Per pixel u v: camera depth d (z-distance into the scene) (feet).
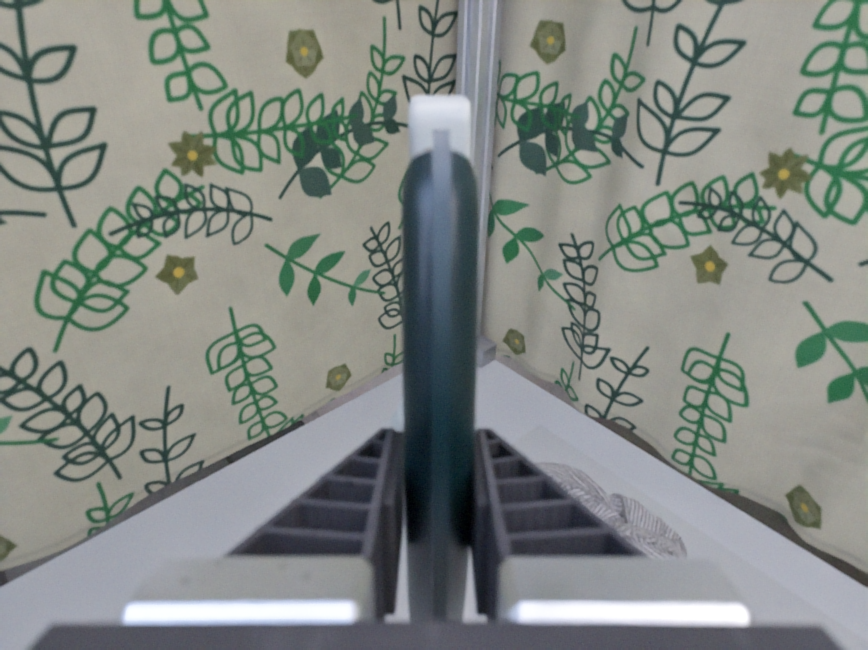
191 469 1.914
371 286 2.109
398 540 0.390
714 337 1.699
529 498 0.363
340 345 2.125
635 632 0.197
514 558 0.258
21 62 1.192
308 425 2.111
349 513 0.329
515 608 0.231
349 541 0.299
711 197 1.585
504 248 2.194
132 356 1.614
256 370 1.905
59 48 1.220
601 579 0.245
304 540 0.303
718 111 1.489
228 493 1.855
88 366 1.541
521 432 2.094
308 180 1.741
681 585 0.242
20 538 1.602
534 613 0.229
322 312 2.001
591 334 2.019
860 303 1.428
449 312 0.316
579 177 1.854
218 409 1.878
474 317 0.356
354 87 1.713
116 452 1.701
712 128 1.514
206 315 1.704
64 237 1.377
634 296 1.860
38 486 1.556
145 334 1.609
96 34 1.250
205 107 1.451
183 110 1.424
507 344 2.431
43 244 1.352
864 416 1.495
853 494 1.579
